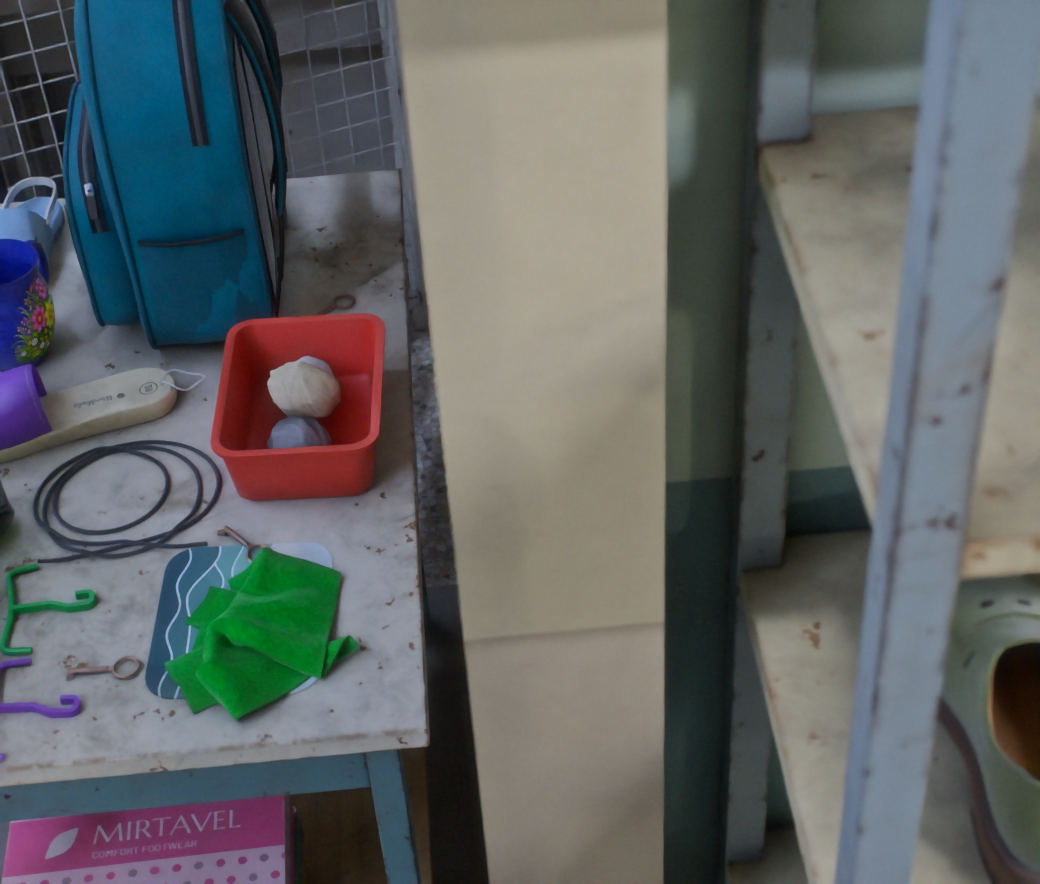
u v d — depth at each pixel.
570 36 0.796
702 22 0.930
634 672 1.081
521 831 1.177
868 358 0.802
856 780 0.820
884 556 0.721
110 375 1.887
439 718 2.492
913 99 0.970
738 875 1.353
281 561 1.628
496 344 0.907
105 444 1.803
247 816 1.839
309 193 2.131
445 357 0.910
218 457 1.779
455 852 2.321
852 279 0.847
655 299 0.896
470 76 0.805
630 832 1.187
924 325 0.632
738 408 1.083
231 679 1.519
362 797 2.098
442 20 0.786
